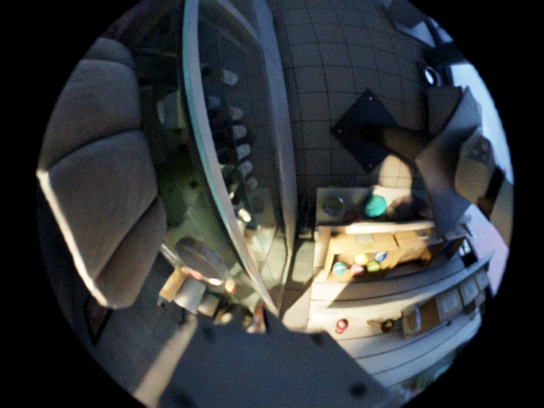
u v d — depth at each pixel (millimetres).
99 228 50
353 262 560
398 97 513
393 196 681
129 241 96
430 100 335
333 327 370
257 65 310
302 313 503
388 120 634
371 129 624
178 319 457
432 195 172
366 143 779
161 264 813
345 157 891
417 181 764
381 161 805
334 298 518
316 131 852
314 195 1119
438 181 151
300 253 830
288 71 657
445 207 165
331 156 917
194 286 396
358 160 861
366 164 856
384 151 759
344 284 567
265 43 295
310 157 963
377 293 460
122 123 70
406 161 733
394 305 209
